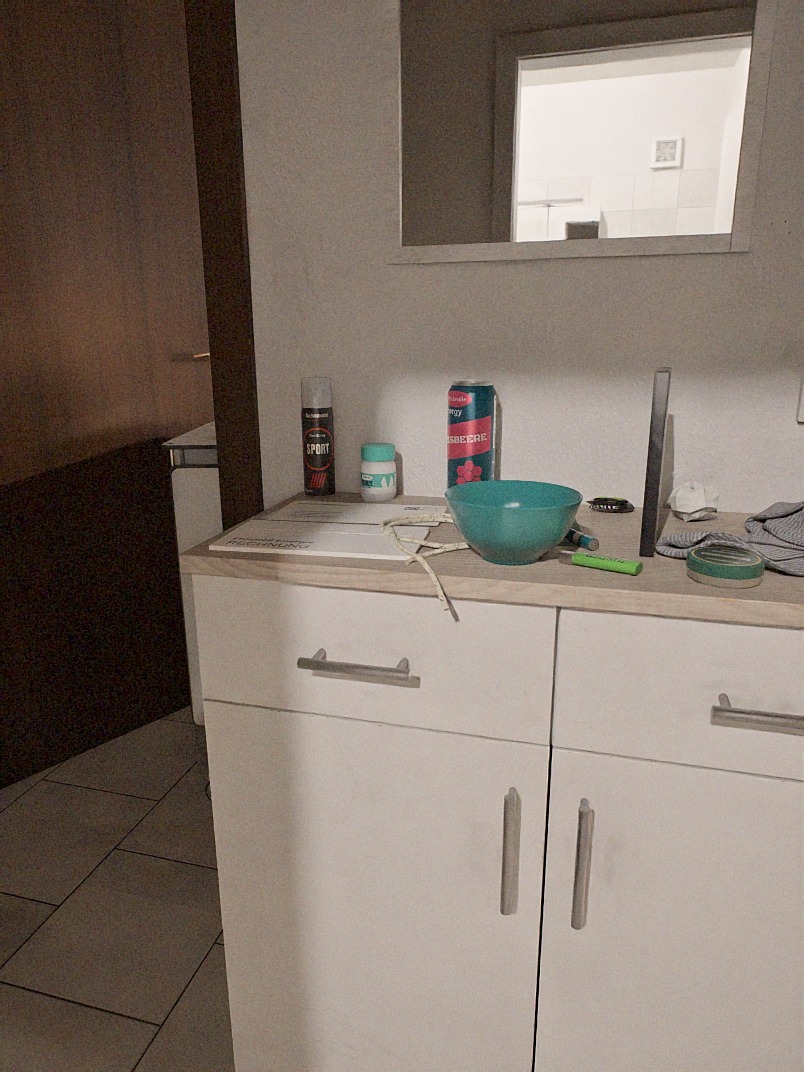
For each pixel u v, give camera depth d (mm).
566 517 690
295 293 1032
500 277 952
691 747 683
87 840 1593
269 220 1015
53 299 1669
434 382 1011
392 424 1043
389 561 738
